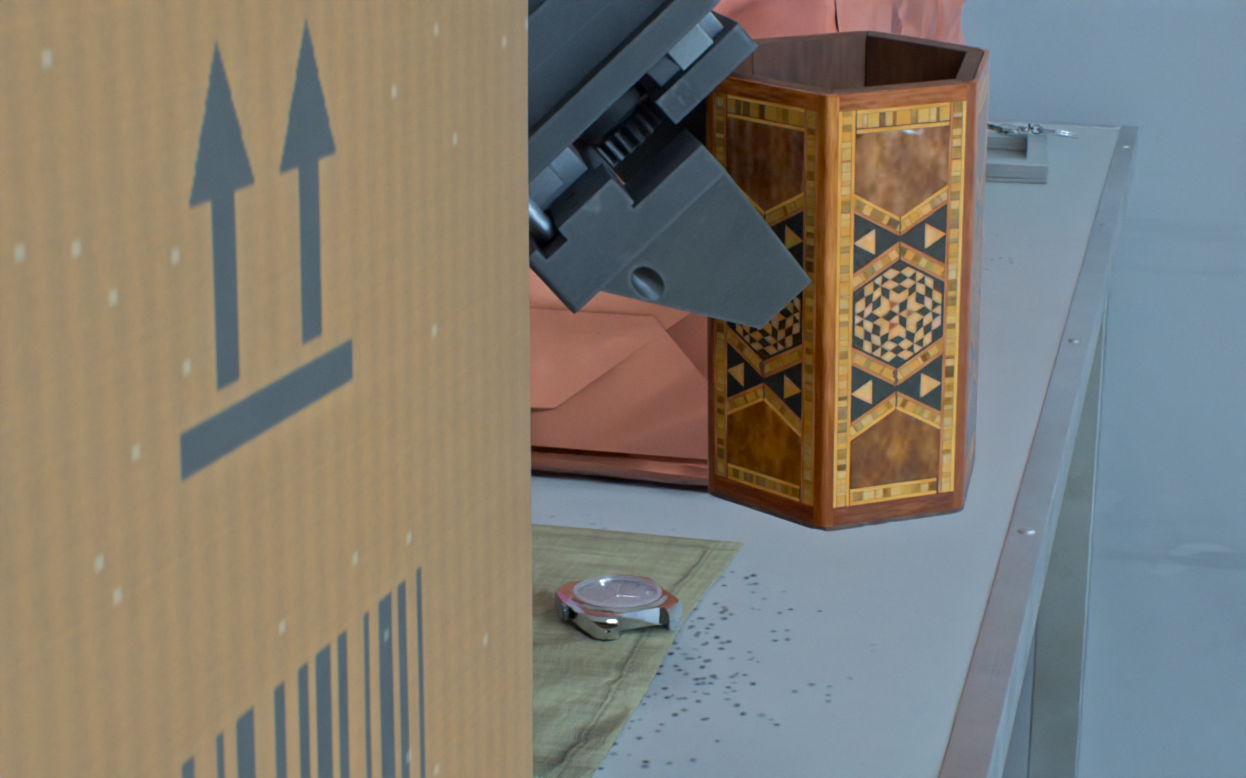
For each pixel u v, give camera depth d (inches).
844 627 30.90
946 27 49.18
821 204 21.17
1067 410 40.97
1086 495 72.72
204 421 13.64
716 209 20.33
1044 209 58.81
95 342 12.36
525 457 19.11
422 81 16.32
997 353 44.87
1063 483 39.18
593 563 32.99
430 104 16.50
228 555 14.11
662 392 35.60
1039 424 40.11
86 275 12.20
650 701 28.45
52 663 12.25
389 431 16.32
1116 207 59.00
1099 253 53.64
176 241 13.10
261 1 13.83
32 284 11.72
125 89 12.41
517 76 18.18
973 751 27.07
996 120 72.39
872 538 34.37
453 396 17.47
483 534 18.32
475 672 18.41
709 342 22.58
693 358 35.88
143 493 13.02
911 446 22.22
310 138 14.64
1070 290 50.12
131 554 12.95
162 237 12.94
